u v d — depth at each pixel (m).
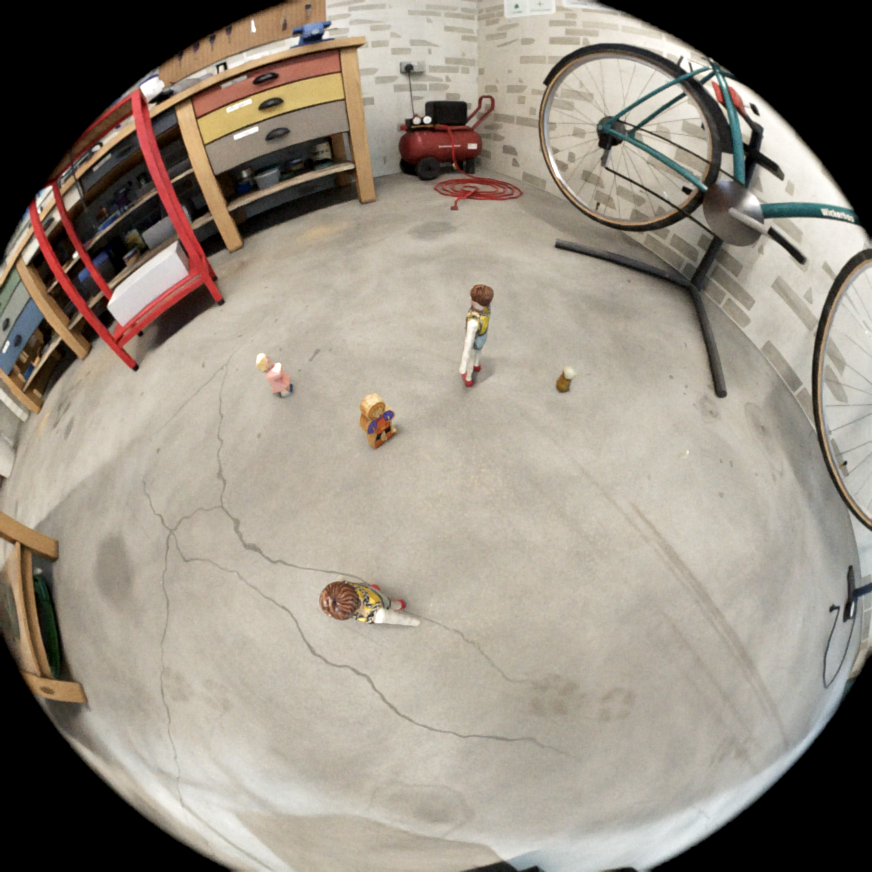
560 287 0.727
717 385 0.552
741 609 0.333
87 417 0.594
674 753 0.220
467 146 1.156
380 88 0.834
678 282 0.760
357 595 0.237
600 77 0.429
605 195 0.936
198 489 0.478
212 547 0.427
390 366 0.594
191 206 0.845
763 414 0.535
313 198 1.250
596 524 0.440
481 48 0.624
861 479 0.285
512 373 0.580
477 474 0.486
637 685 0.310
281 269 0.829
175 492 0.474
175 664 0.315
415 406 0.548
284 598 0.395
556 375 0.578
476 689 0.334
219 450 0.516
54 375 0.811
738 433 0.509
